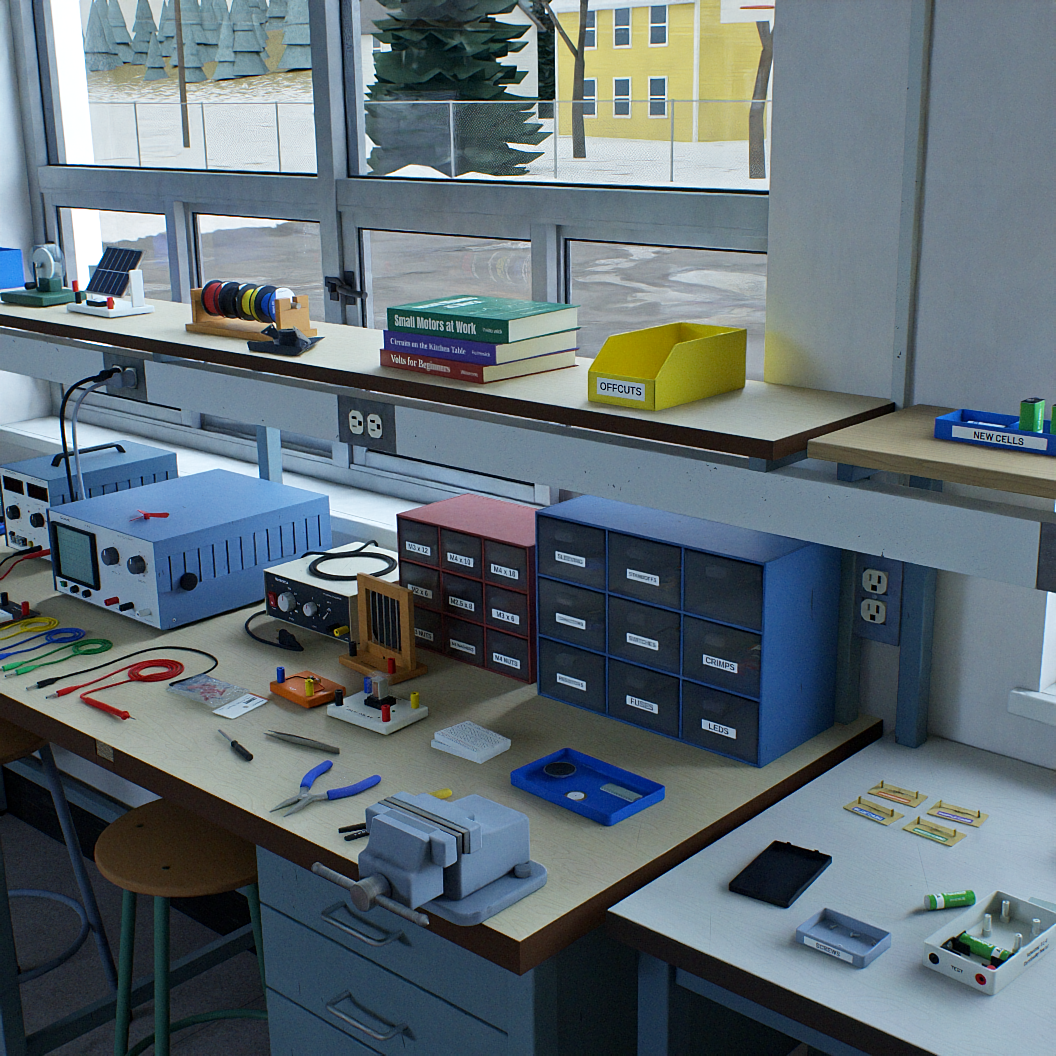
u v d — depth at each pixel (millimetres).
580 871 1587
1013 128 1671
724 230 2111
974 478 1517
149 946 3120
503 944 1475
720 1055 1917
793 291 1906
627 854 1621
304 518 2465
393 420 2095
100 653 2229
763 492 1701
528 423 1959
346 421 2164
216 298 2426
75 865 2754
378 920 1690
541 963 1527
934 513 1562
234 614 2386
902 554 1598
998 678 1831
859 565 1876
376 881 1456
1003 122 1677
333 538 2642
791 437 1665
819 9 1798
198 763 1858
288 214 2796
